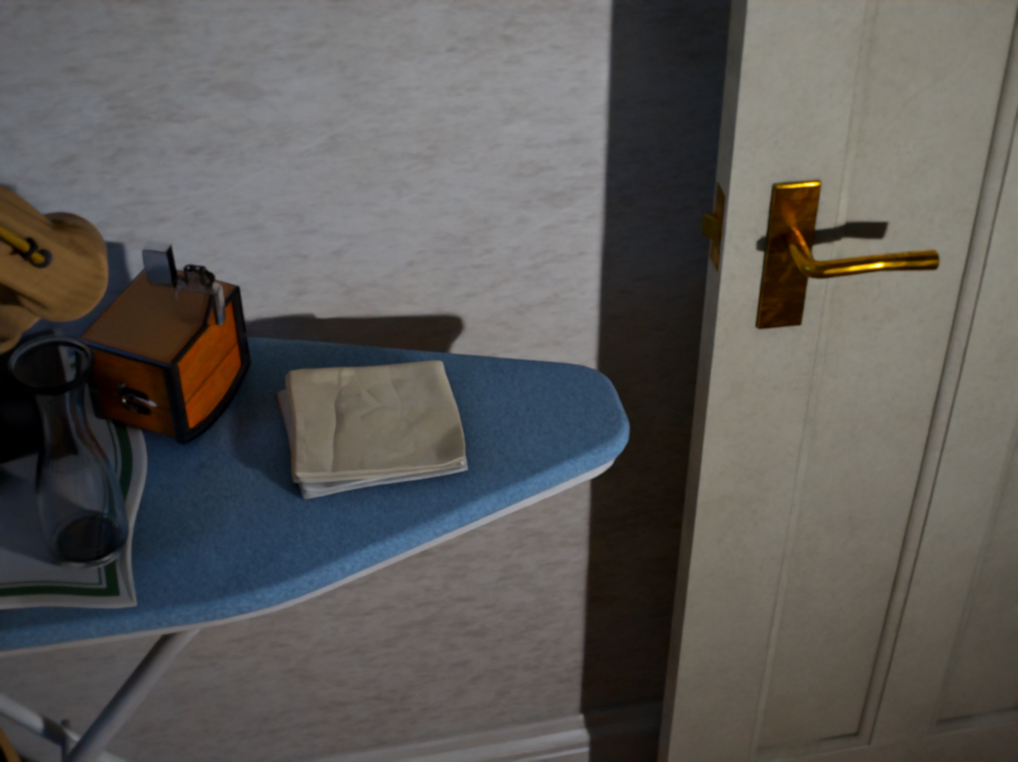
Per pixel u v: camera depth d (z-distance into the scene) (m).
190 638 1.449
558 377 1.410
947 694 1.881
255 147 1.387
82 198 1.380
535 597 1.839
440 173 1.446
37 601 1.201
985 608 1.785
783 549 1.646
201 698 1.829
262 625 1.772
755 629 1.717
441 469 1.302
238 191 1.412
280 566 1.234
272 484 1.305
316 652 1.819
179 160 1.378
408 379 1.388
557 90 1.417
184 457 1.329
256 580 1.222
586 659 1.931
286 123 1.379
